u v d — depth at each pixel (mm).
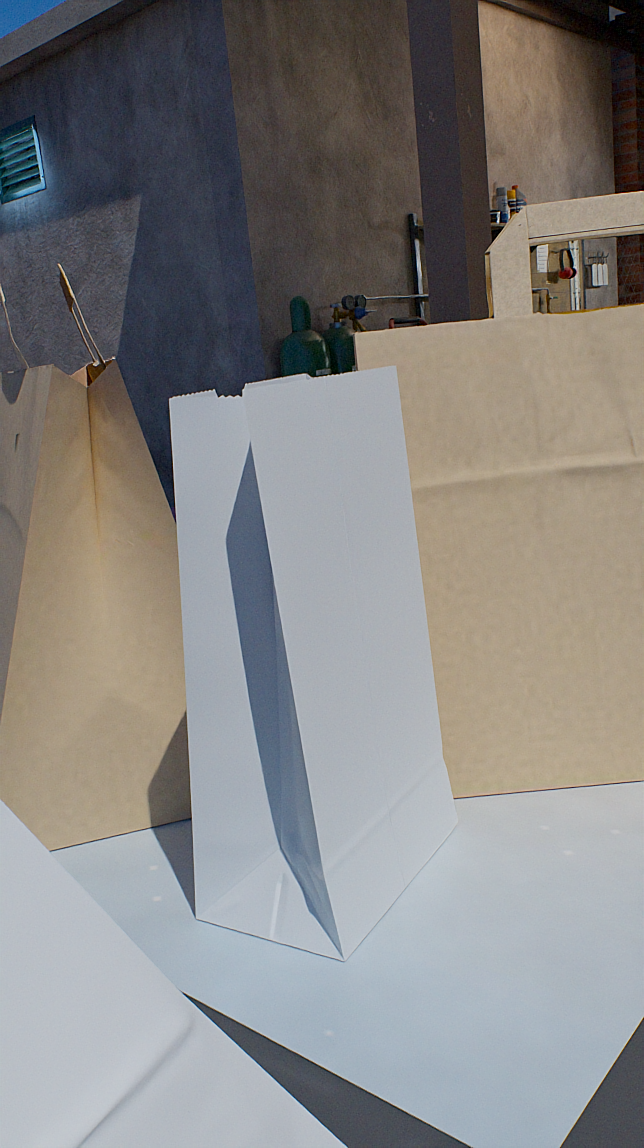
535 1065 339
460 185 1493
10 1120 107
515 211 5463
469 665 536
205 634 412
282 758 428
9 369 5638
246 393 362
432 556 535
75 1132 109
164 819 544
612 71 6860
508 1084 332
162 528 517
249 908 436
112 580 531
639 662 533
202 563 404
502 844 486
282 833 433
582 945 401
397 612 461
